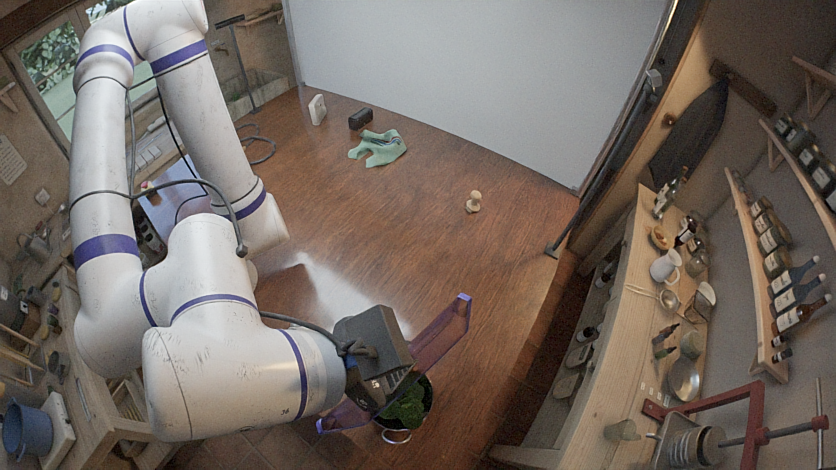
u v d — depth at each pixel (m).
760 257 0.570
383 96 1.497
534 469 0.827
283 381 0.226
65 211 1.070
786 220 0.527
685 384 0.707
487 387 0.749
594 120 0.948
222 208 0.647
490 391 0.742
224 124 0.543
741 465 0.252
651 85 0.460
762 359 0.378
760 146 0.728
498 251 1.017
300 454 1.260
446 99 1.296
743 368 0.534
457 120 1.349
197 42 0.400
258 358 0.219
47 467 0.343
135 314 0.216
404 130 1.428
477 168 1.272
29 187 0.850
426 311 0.882
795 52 0.358
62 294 0.840
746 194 0.735
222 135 0.547
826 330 0.247
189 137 0.500
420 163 1.277
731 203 0.906
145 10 0.282
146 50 0.339
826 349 0.228
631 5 0.571
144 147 1.421
